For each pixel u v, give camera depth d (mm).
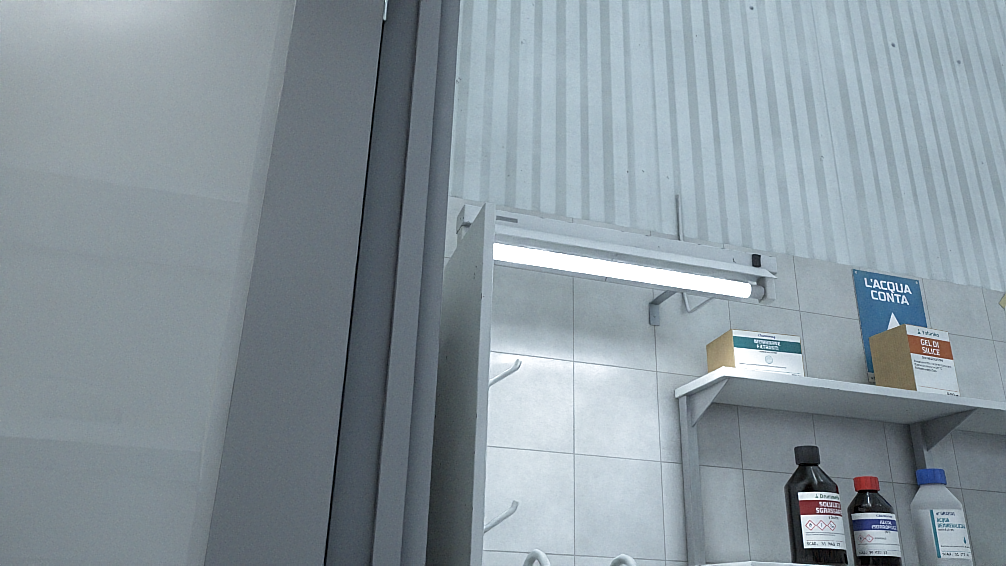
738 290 1534
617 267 1468
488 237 1082
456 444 1063
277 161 868
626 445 1688
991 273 2197
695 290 1586
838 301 2000
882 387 1679
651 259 1514
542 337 1721
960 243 2211
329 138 895
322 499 754
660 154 2002
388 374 850
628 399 1728
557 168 1902
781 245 2021
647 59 2112
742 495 1726
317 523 745
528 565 1359
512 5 2043
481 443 976
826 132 2205
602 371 1734
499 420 1625
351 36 953
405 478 816
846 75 2313
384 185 943
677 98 2096
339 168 885
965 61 2509
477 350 1025
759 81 2209
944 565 1554
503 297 1728
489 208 1099
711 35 2219
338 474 809
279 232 839
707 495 1702
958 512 1589
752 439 1784
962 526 1581
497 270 1747
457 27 1060
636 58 2105
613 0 2146
